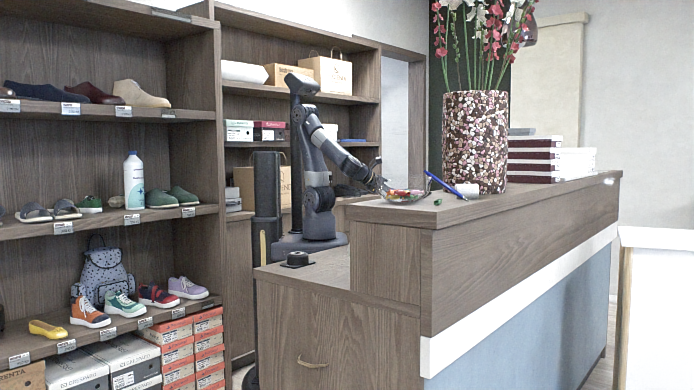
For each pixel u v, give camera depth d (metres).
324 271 1.429
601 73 3.843
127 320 2.085
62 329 1.893
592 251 2.339
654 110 3.637
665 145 3.611
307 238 2.052
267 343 1.456
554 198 1.783
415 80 4.765
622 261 2.128
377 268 1.177
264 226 2.028
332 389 1.303
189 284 2.402
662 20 3.557
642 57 3.658
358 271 1.215
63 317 2.123
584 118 3.949
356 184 3.850
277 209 2.066
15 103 1.686
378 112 3.664
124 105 2.040
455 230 1.162
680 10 3.483
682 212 3.577
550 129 4.037
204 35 2.355
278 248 2.009
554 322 1.981
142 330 2.285
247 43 3.023
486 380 1.445
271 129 2.805
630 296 1.815
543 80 4.040
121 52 2.398
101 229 2.369
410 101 4.820
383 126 5.186
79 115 1.944
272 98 3.208
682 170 3.557
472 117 1.405
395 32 4.313
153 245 2.588
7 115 1.885
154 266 2.599
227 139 2.568
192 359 2.311
